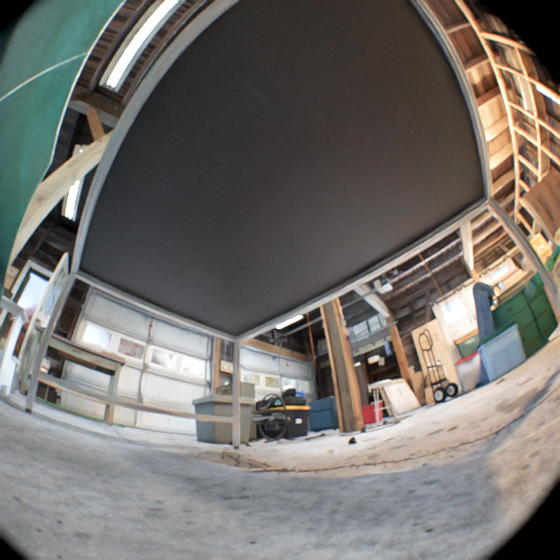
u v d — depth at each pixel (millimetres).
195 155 606
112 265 983
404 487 164
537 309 1113
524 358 955
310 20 267
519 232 459
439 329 4326
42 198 854
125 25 916
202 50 343
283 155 619
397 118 475
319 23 271
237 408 1337
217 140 572
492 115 1449
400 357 4670
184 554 72
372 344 5852
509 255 3154
